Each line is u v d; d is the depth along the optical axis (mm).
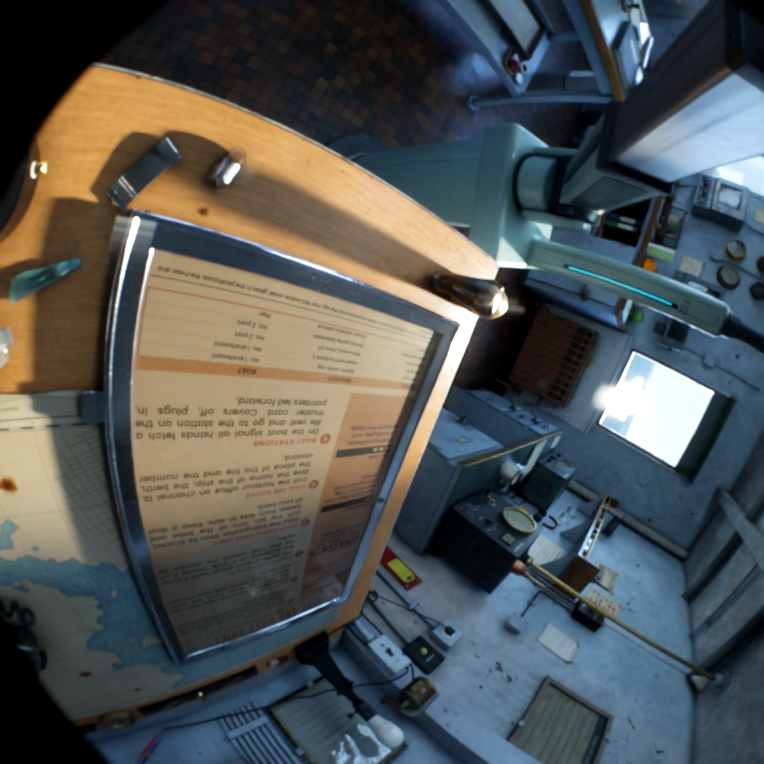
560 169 500
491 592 1066
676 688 747
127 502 164
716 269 1747
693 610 1263
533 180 519
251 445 262
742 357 1685
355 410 359
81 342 110
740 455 1703
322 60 600
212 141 120
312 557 422
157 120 80
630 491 2251
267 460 288
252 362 232
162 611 215
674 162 172
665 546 1973
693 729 524
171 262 140
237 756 275
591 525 1568
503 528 1146
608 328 2342
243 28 333
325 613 551
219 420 227
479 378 2661
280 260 202
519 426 2047
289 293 229
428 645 798
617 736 552
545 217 563
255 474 282
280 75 553
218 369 208
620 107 190
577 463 2533
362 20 546
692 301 497
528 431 2010
